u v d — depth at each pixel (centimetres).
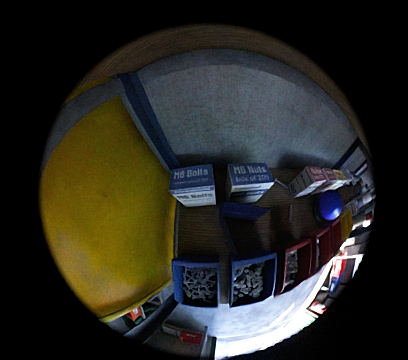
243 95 12.9
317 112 8.0
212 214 28.3
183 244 25.0
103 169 9.8
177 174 20.7
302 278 9.7
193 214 28.9
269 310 36.3
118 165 13.4
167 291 71.8
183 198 23.2
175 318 44.0
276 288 11.4
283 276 11.3
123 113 11.1
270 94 10.9
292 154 26.9
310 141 18.5
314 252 11.3
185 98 14.0
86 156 5.8
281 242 21.1
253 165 19.5
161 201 30.5
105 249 7.8
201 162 34.4
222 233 25.4
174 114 17.4
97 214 8.2
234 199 24.7
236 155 31.0
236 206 18.0
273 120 17.1
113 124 9.7
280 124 17.6
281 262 14.3
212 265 15.6
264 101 13.1
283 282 10.2
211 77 9.7
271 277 12.8
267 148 26.7
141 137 19.5
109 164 11.1
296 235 20.6
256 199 26.2
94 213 7.6
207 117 18.9
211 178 19.2
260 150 27.9
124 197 15.1
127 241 13.6
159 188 29.8
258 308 44.7
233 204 17.7
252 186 18.3
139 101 10.8
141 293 10.0
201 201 26.0
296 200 25.8
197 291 15.7
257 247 22.1
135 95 9.0
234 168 19.7
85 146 5.2
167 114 17.1
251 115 17.4
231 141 25.7
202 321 42.4
